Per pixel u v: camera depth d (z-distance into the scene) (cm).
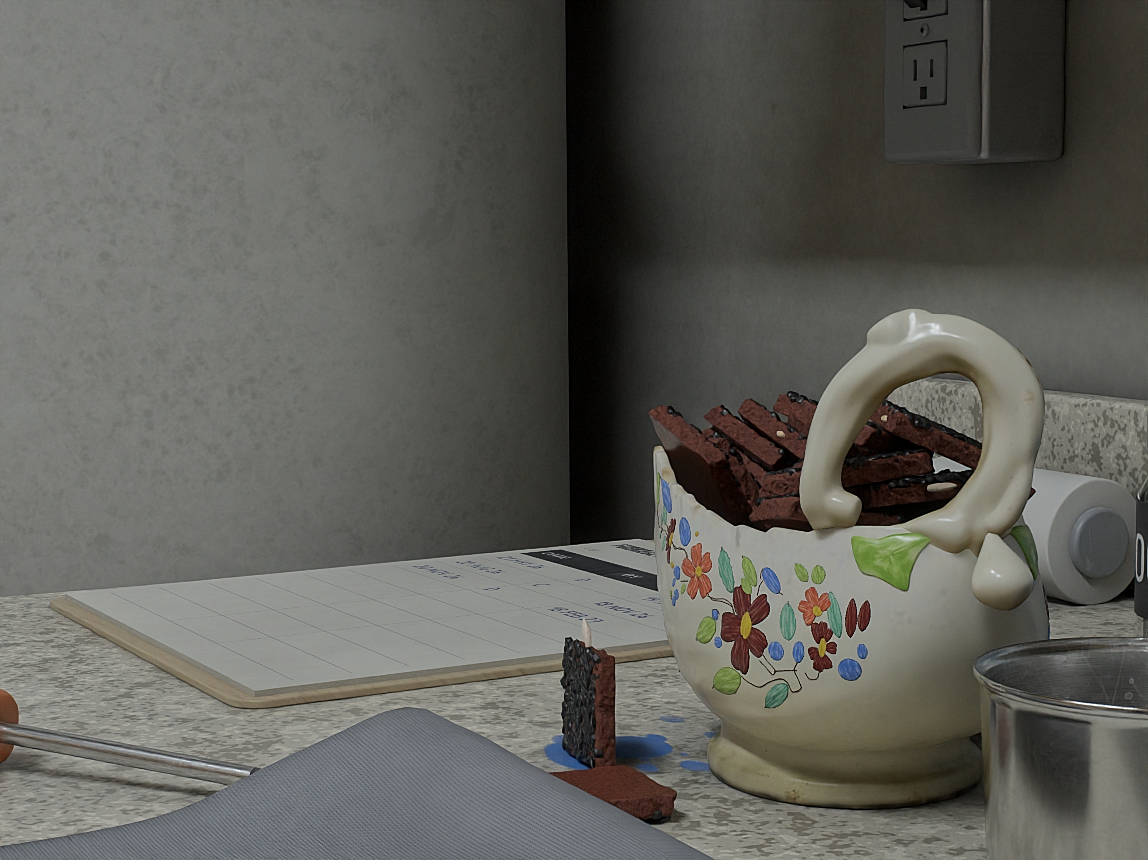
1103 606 86.0
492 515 111.5
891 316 53.3
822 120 111.6
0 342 99.0
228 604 85.4
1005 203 98.0
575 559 95.9
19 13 97.4
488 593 87.4
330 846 48.4
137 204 98.9
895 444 58.3
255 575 92.3
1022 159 93.2
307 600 86.1
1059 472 88.2
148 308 99.4
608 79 133.7
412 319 106.0
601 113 134.8
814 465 54.2
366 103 103.2
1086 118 92.5
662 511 61.7
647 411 131.2
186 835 49.7
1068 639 53.3
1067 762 46.8
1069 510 85.3
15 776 61.0
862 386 53.4
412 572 92.8
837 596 54.2
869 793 56.6
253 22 99.8
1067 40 93.4
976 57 91.6
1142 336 90.0
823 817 56.1
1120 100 90.5
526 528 114.7
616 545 99.9
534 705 69.4
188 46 98.8
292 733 65.9
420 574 92.2
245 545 101.9
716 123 121.7
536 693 71.1
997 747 48.7
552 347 117.8
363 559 105.1
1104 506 86.2
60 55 97.7
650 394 130.8
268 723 67.2
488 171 109.7
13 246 98.5
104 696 71.3
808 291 113.7
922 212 103.9
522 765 50.1
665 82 126.9
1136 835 46.3
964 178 100.7
